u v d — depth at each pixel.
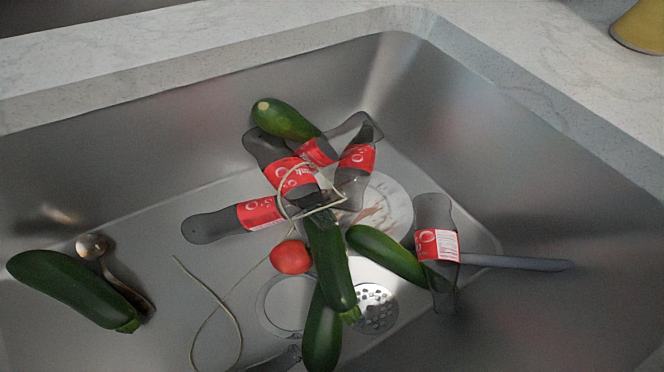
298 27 0.213
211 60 0.203
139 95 0.202
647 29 0.212
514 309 0.245
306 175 0.285
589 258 0.256
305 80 0.284
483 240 0.382
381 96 0.379
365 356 0.296
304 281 0.339
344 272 0.258
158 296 0.320
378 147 0.449
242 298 0.325
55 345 0.290
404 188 0.414
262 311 0.319
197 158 0.320
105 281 0.324
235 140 0.324
